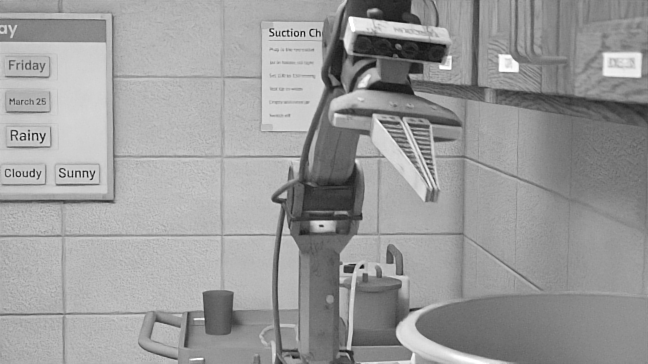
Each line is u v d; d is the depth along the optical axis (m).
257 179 3.239
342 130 1.078
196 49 3.194
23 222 3.200
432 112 1.086
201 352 2.642
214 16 3.189
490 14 1.441
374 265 2.992
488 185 2.983
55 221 3.206
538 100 1.302
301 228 1.508
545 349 1.133
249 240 3.253
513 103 1.413
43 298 3.223
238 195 3.239
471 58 1.555
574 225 2.260
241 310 3.055
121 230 3.222
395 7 1.130
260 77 3.214
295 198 1.455
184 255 3.242
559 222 2.360
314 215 1.550
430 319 1.054
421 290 3.303
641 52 0.921
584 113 1.138
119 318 3.244
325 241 1.515
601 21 1.045
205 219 3.238
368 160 3.258
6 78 3.149
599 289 2.112
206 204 3.234
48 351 3.237
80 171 3.178
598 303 1.131
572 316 1.134
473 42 1.553
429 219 3.287
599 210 2.111
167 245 3.236
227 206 3.239
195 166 3.222
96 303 3.235
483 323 1.110
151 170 3.214
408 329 0.974
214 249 3.247
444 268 3.303
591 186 2.157
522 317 1.127
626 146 1.971
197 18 3.186
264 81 3.211
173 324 2.994
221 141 3.222
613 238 2.036
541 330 1.132
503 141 2.825
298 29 3.205
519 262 2.676
